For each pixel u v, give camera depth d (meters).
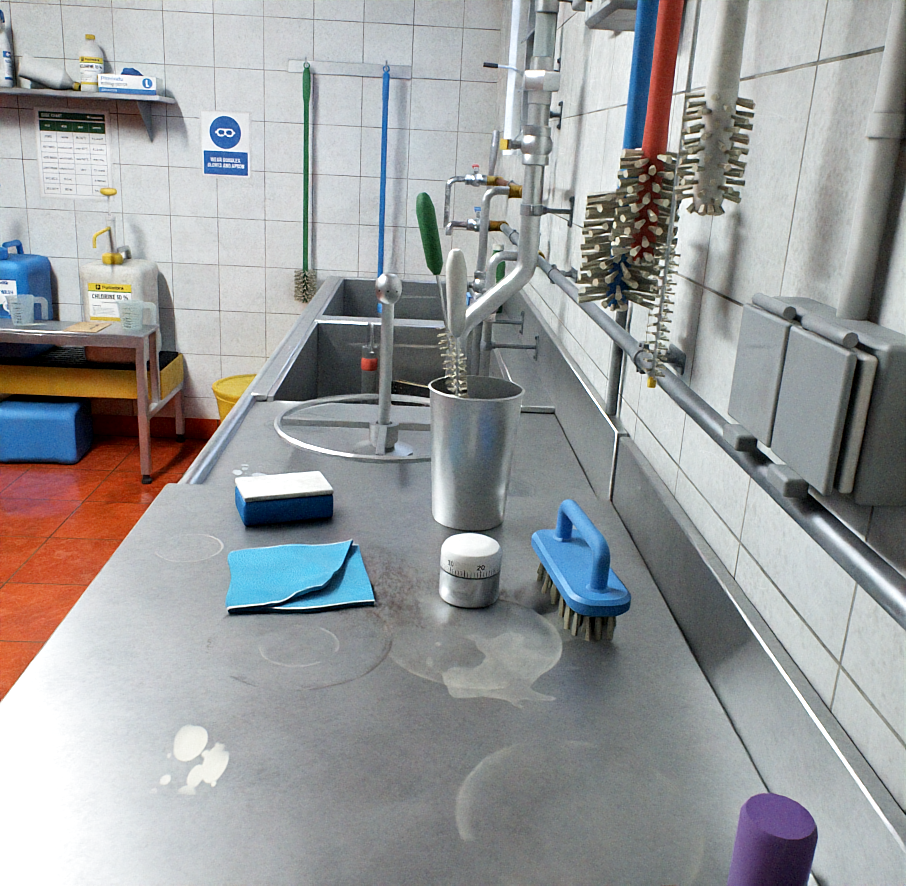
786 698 0.645
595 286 1.000
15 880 0.550
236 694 0.746
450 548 0.902
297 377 2.059
